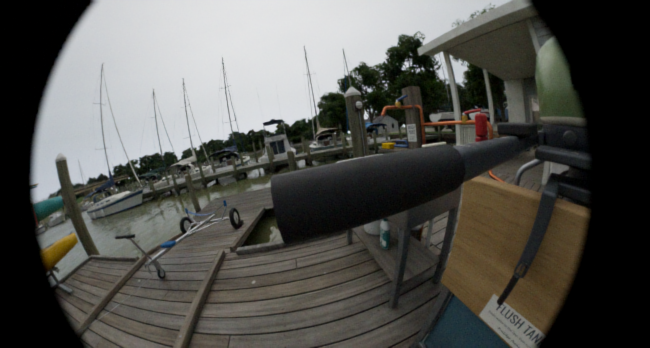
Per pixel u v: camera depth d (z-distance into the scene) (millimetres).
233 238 2127
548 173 947
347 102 2633
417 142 953
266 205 4301
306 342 657
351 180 75
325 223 73
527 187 1250
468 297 231
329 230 76
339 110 45618
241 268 1371
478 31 1342
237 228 2630
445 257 749
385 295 873
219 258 1445
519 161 2255
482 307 183
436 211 620
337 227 76
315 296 995
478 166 95
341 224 75
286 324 789
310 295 1010
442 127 16798
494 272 176
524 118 2794
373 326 682
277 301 982
